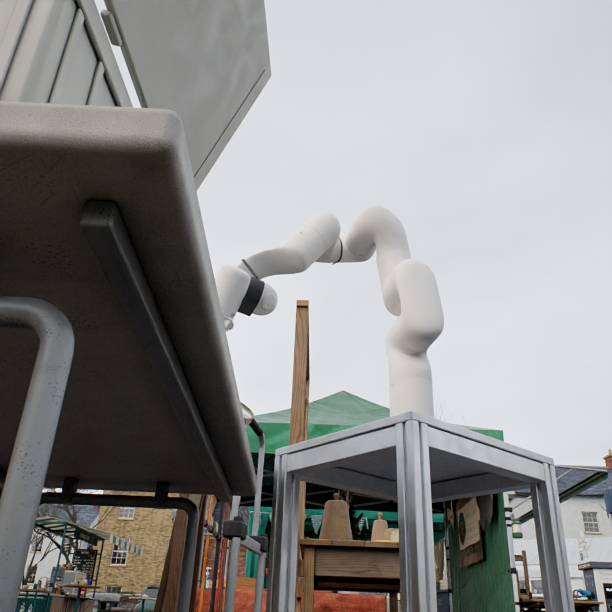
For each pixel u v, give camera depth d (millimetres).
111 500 1359
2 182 459
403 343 1399
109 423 994
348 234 1592
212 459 1085
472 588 7182
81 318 658
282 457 1313
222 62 880
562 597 1180
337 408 7415
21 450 432
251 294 1357
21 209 489
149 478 1349
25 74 507
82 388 852
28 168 444
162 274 571
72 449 1150
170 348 693
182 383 773
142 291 562
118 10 636
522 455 1256
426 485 1038
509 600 5771
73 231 513
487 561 6532
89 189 463
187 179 470
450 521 8035
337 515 2978
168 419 964
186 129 852
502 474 1240
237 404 930
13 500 416
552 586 1207
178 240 520
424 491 1032
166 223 499
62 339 473
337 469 1386
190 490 1449
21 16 533
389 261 1504
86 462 1237
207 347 714
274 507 1279
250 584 5754
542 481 1281
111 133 426
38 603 11656
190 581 1294
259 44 970
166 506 1361
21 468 426
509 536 5739
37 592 10968
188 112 841
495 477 1374
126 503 1359
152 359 687
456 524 8038
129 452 1155
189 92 825
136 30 674
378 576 2685
